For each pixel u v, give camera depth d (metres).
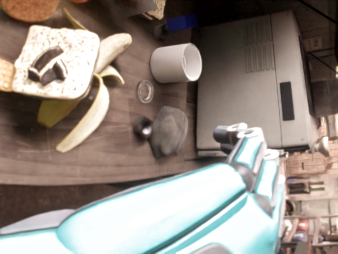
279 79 0.579
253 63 0.623
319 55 1.354
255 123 0.534
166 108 0.374
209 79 0.633
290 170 4.715
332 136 2.154
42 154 0.153
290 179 4.383
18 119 0.143
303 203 4.205
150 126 0.314
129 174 0.254
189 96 0.599
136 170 0.269
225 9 0.826
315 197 4.215
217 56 0.665
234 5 0.807
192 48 0.414
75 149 0.193
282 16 0.675
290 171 4.702
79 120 0.213
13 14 0.158
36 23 0.190
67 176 0.169
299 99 0.537
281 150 0.485
